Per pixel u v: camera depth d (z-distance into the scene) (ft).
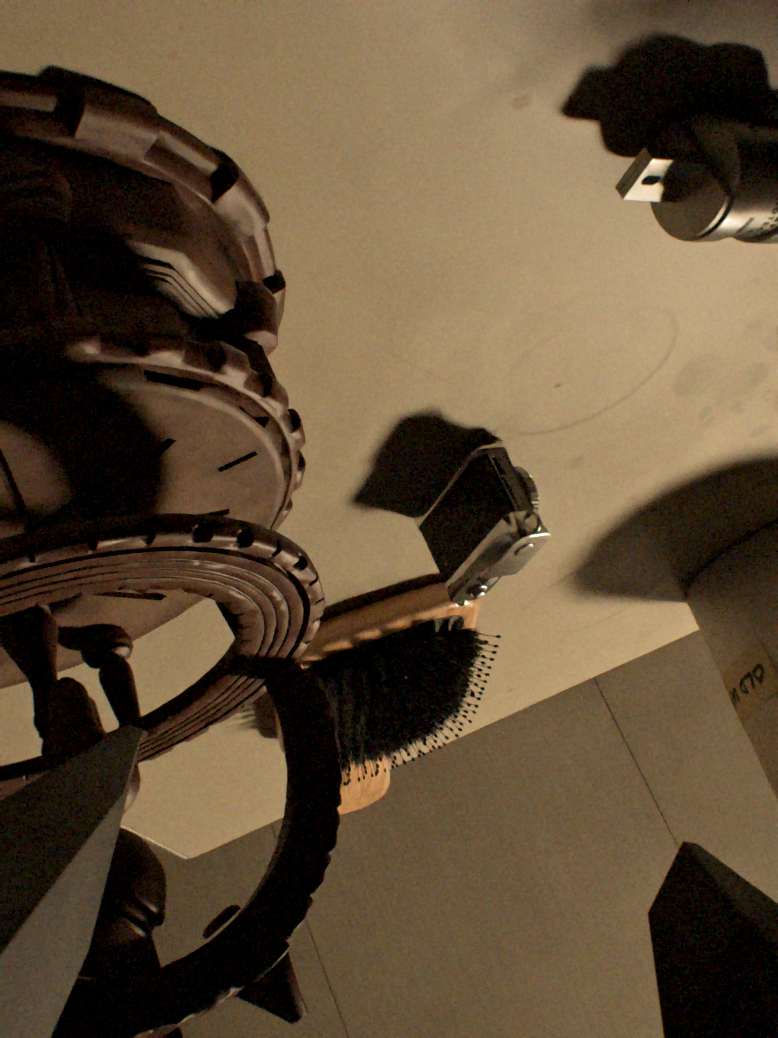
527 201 1.012
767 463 1.706
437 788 6.140
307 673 1.589
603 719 6.101
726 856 5.767
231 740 1.812
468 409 1.262
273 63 0.792
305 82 0.815
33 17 0.699
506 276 1.090
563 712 6.151
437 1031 5.744
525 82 0.895
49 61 0.727
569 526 1.624
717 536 1.880
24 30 0.704
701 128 0.970
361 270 1.004
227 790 2.001
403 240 0.993
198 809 2.025
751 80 0.992
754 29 0.942
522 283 1.109
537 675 2.125
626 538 1.740
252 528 0.722
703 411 1.484
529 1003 5.709
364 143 0.884
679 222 0.997
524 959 5.780
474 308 1.113
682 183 0.974
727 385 1.449
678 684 6.090
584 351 1.253
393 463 1.297
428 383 1.190
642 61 0.924
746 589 1.912
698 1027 0.379
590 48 0.891
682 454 1.568
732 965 0.367
